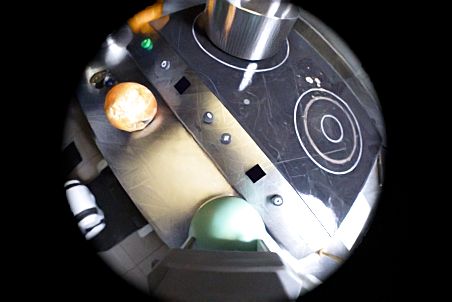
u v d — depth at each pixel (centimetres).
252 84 26.8
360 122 30.4
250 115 25.2
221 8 19.8
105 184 87.5
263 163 24.5
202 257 10.5
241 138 24.9
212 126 25.9
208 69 25.9
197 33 27.6
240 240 16.3
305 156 25.3
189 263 9.6
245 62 27.8
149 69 27.7
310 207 23.3
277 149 24.6
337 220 23.7
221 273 9.0
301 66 30.6
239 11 18.9
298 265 27.9
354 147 28.2
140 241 97.8
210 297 6.8
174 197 27.0
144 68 27.9
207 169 29.3
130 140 27.9
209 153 26.6
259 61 28.5
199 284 7.8
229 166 25.9
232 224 17.2
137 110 24.7
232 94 25.5
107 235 80.5
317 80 30.5
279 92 27.5
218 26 23.1
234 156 25.5
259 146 24.2
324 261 29.0
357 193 25.8
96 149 106.2
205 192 28.2
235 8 18.7
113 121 24.0
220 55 27.2
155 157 28.0
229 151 25.6
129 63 31.6
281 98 27.3
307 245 24.1
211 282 8.1
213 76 25.7
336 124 28.5
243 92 26.0
